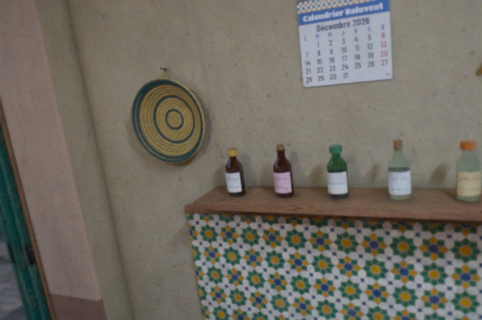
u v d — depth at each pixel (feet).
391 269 4.076
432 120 3.623
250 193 4.208
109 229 5.432
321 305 4.498
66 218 5.111
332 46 3.777
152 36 4.527
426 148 3.702
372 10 3.569
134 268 5.559
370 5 3.565
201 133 4.387
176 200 4.982
